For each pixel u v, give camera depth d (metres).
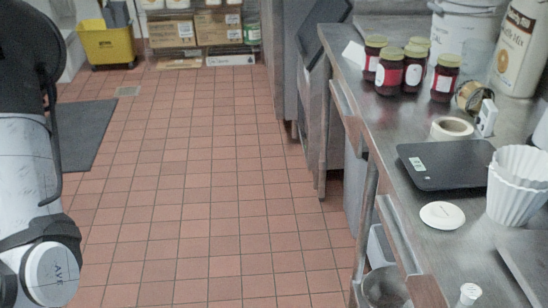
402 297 1.693
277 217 2.460
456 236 0.934
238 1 3.604
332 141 2.389
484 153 1.125
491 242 0.922
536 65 1.322
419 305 0.982
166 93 3.550
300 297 2.049
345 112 1.461
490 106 1.183
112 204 2.522
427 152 1.125
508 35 1.354
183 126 3.164
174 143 2.999
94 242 2.297
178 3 3.581
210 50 3.984
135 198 2.564
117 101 3.437
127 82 3.713
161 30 3.768
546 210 1.001
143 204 2.525
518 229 0.952
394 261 1.892
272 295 2.055
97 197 2.568
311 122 2.298
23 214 0.507
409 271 0.951
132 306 2.000
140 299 2.029
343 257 2.240
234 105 3.405
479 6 1.369
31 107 0.495
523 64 1.323
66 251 0.533
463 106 1.290
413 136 1.226
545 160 0.927
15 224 0.506
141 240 2.313
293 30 2.521
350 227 2.361
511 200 0.899
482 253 0.898
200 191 2.619
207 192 2.613
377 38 1.405
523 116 1.328
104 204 2.522
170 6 3.597
